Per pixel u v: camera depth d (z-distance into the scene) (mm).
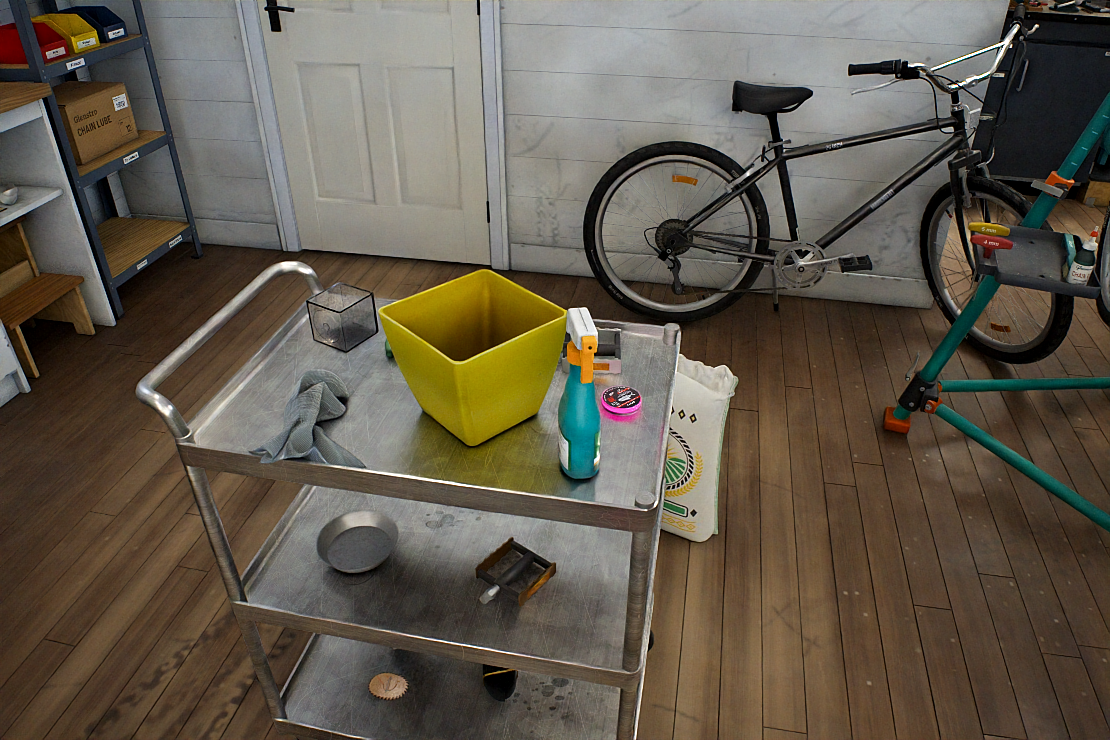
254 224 3440
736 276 2811
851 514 2082
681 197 3004
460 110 2994
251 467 1041
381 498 1455
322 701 1451
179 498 2133
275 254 3451
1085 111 3746
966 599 1835
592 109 2892
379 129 3101
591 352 892
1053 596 1838
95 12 2855
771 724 1572
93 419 2434
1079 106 3740
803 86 2700
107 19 2863
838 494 2148
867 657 1704
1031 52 3660
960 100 2619
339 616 1227
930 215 2739
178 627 1770
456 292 1143
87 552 1961
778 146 2588
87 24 2709
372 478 1005
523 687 1479
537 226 3190
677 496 1945
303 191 3319
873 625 1777
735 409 2481
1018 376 2637
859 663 1692
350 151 3181
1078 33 3573
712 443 1855
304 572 1302
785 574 1908
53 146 2545
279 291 3155
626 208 3073
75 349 2786
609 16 2705
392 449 1073
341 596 1260
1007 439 2347
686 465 1889
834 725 1568
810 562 1940
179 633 1756
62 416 2447
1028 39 3652
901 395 2353
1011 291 3159
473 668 1514
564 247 3217
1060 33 3590
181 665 1688
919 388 2288
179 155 3342
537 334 1021
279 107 3133
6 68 2479
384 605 1246
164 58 3113
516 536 1374
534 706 1445
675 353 1238
